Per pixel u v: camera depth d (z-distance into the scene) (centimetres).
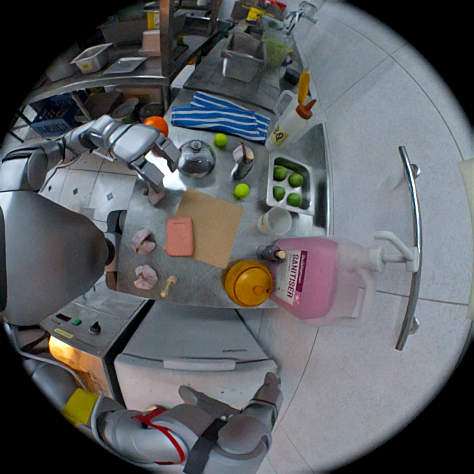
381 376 13.5
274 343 52.3
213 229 36.6
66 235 15.6
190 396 12.0
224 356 46.9
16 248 5.9
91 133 15.3
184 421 5.8
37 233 9.5
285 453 16.9
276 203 38.0
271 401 10.8
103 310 48.0
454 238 8.9
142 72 33.4
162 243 32.9
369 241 26.9
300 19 50.1
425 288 12.9
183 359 36.8
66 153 18.0
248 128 41.8
